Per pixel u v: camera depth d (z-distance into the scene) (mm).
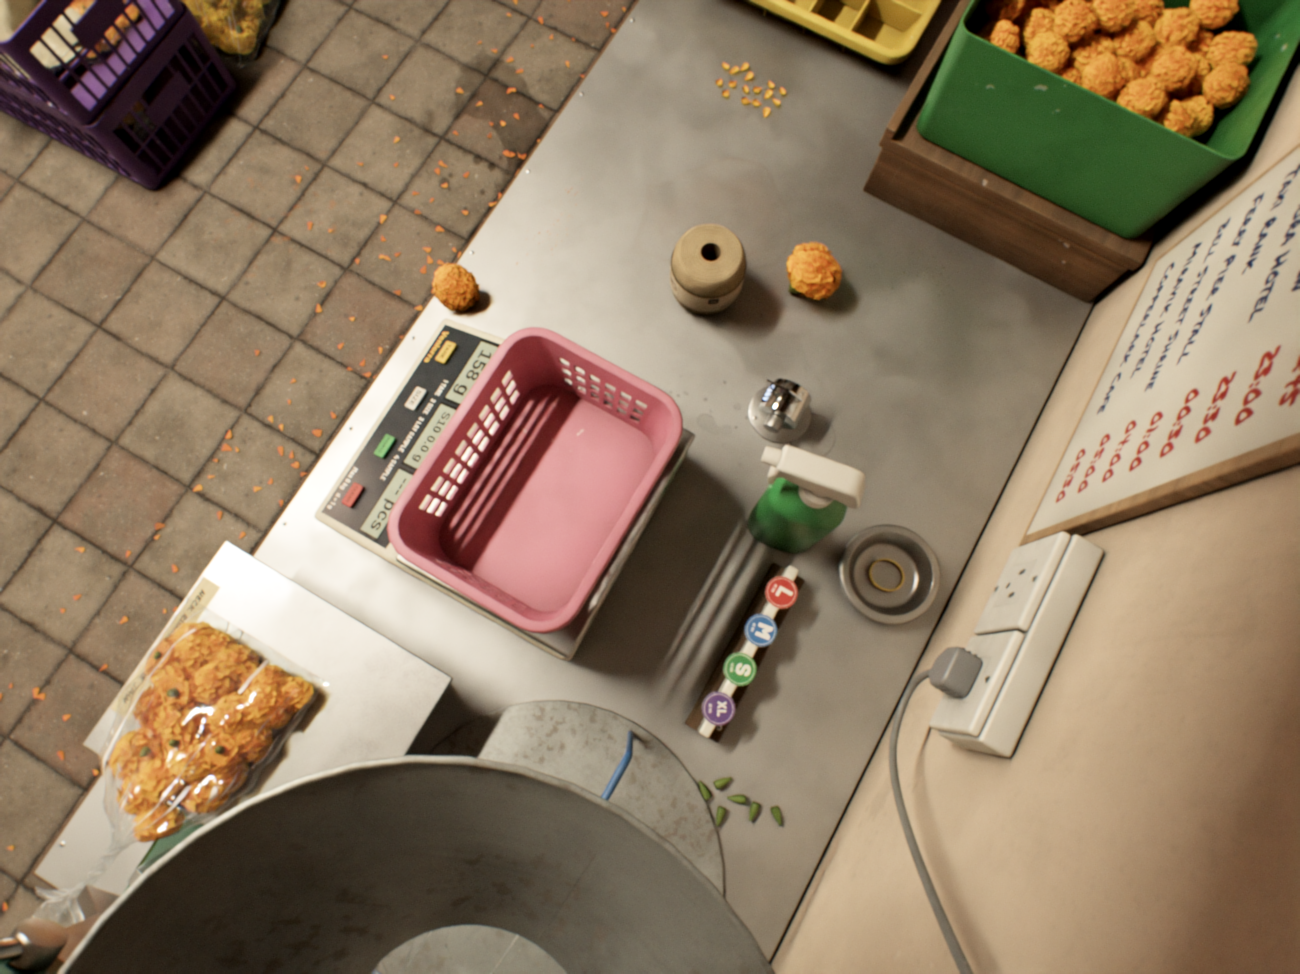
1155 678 473
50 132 1944
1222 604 451
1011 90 799
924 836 651
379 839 385
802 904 836
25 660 1686
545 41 2028
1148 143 770
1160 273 787
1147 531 574
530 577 798
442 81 2000
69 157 1946
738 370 966
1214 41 833
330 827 372
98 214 1913
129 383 1821
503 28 2036
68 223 1908
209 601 822
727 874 843
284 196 1928
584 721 870
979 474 940
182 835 837
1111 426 698
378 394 956
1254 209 658
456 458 771
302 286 1877
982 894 524
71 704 1667
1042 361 972
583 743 865
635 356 969
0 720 1659
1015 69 775
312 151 1955
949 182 931
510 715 871
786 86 1054
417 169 1946
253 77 1999
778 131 1039
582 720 871
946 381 965
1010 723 585
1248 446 482
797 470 683
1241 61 820
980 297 990
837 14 1076
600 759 862
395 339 1849
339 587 906
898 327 980
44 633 1698
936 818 648
